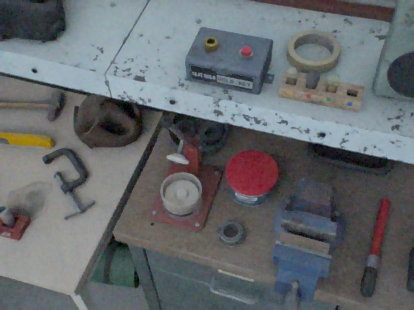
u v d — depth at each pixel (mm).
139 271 1375
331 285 1077
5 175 1428
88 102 1457
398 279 1082
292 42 1044
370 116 951
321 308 1193
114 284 2005
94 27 1128
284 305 999
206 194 1211
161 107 1068
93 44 1095
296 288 938
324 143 997
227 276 1225
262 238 1146
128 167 1431
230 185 1162
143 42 1095
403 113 952
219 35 1013
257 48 987
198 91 1005
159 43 1092
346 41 1074
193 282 1320
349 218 1170
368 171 1212
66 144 1487
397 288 1071
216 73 979
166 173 1261
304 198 1096
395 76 920
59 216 1344
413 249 1082
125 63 1058
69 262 1265
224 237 1129
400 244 1129
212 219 1179
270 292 1217
